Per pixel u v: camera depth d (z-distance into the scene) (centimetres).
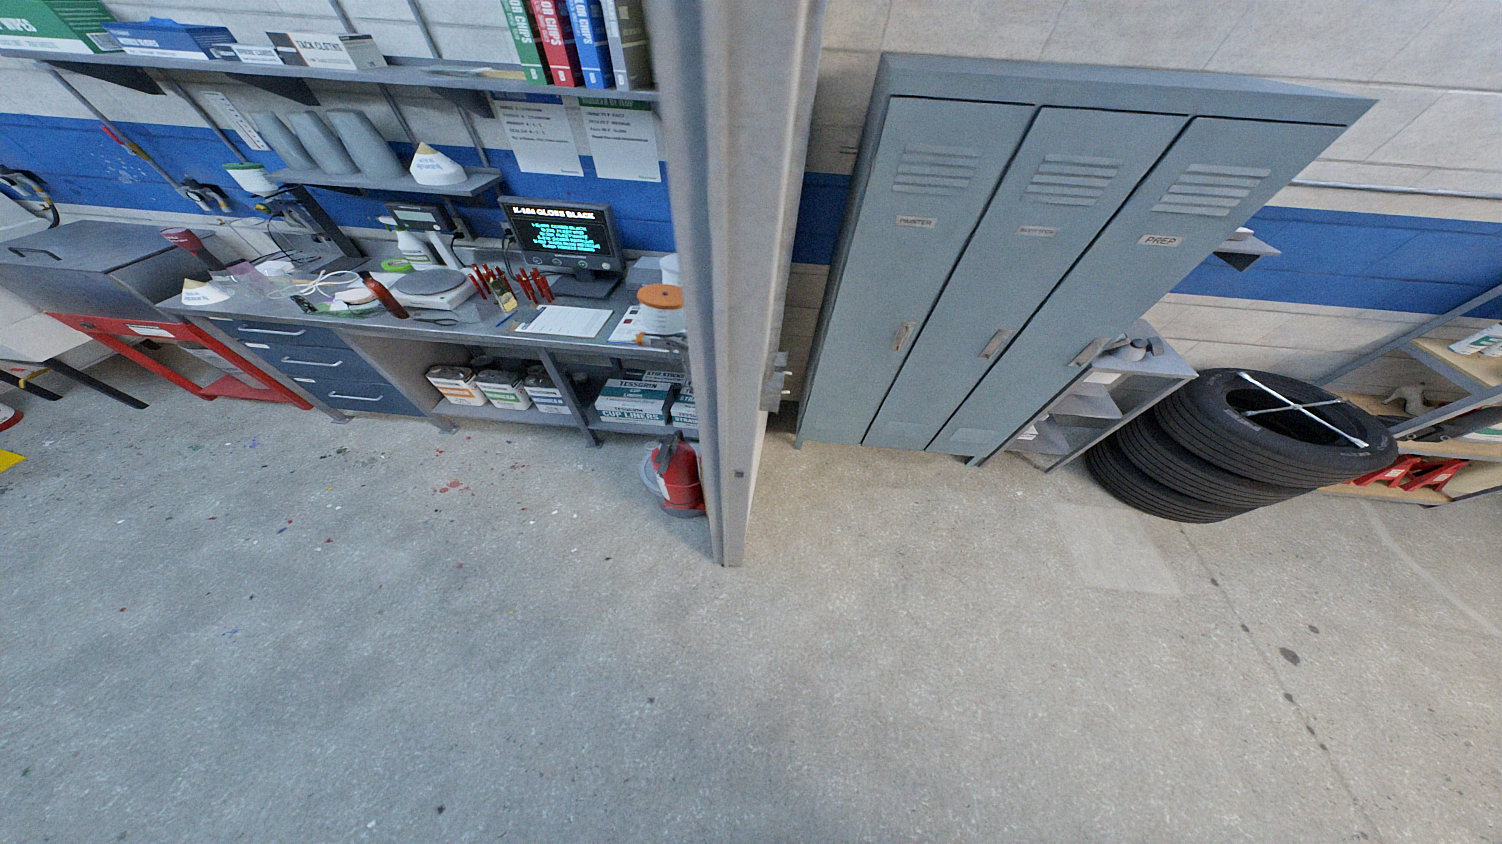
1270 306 173.1
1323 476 158.8
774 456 228.3
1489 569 197.8
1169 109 90.4
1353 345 185.3
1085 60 115.1
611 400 203.4
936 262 125.2
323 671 149.2
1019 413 182.2
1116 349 160.1
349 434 226.6
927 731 144.3
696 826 125.4
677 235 51.1
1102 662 162.1
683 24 34.7
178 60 118.3
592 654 156.6
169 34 117.0
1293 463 157.8
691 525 196.5
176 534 182.8
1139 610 177.0
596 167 152.2
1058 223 112.0
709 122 39.3
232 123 151.1
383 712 141.6
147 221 192.6
